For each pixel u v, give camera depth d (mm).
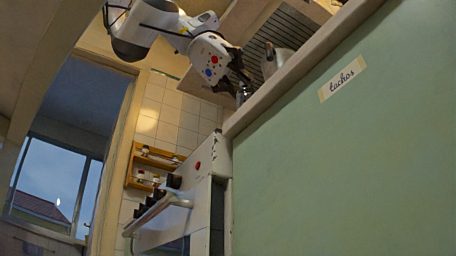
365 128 271
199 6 2089
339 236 255
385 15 275
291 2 1091
